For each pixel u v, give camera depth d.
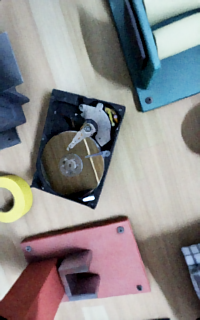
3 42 0.159
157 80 0.175
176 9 0.129
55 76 0.202
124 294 0.209
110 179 0.206
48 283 0.182
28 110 0.214
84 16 0.188
